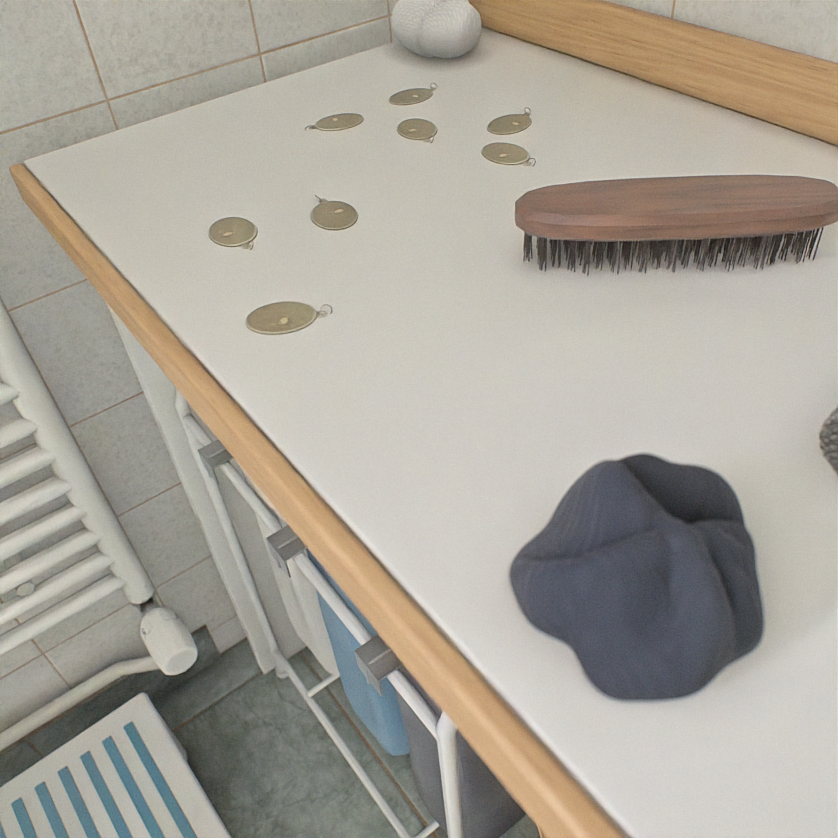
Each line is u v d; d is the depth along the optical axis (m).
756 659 0.263
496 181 0.524
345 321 0.419
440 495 0.325
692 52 0.586
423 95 0.639
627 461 0.287
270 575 1.041
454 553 0.303
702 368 0.373
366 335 0.409
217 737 1.094
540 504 0.318
